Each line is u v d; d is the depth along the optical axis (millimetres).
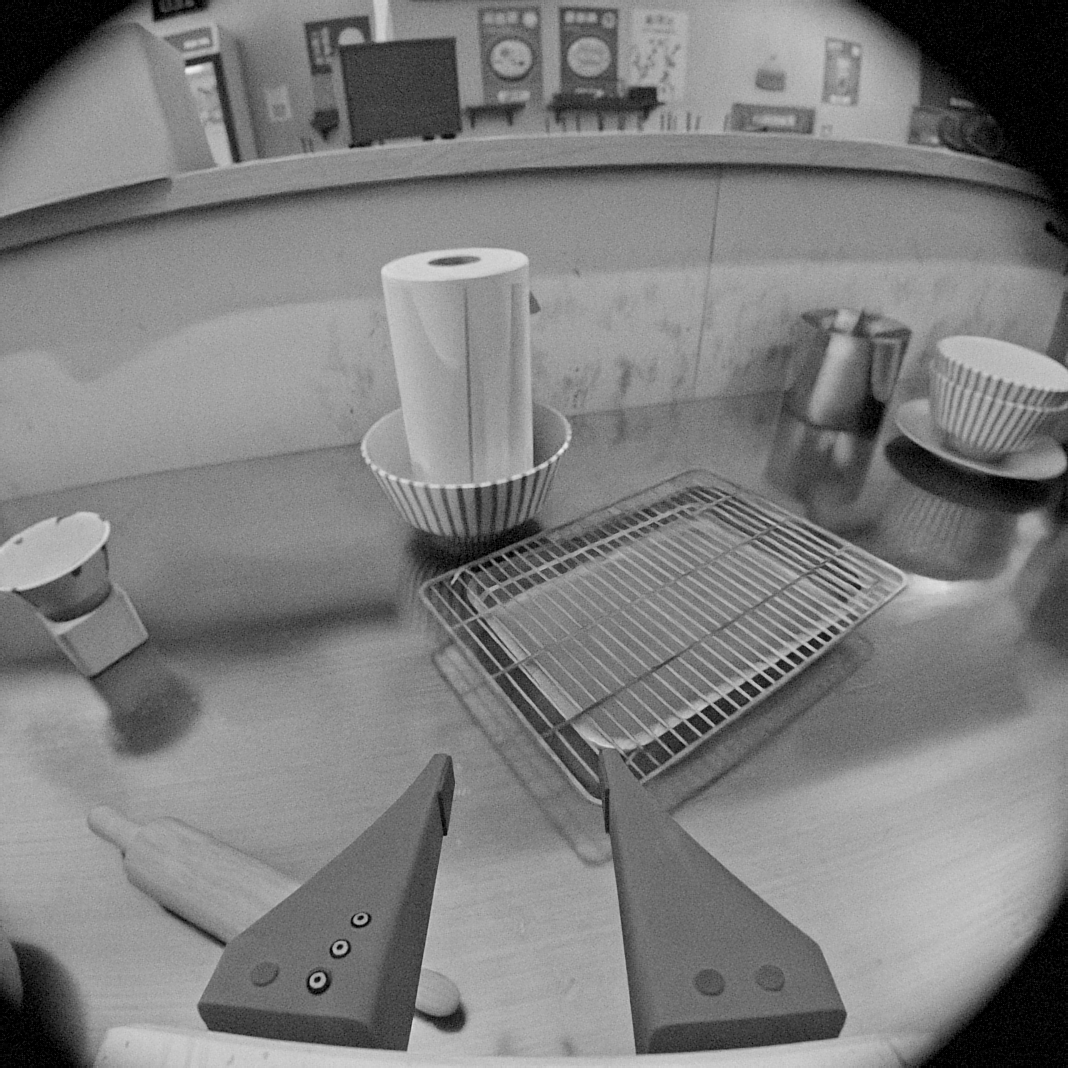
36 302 563
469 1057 70
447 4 3212
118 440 675
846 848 297
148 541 576
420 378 432
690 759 350
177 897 263
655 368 751
